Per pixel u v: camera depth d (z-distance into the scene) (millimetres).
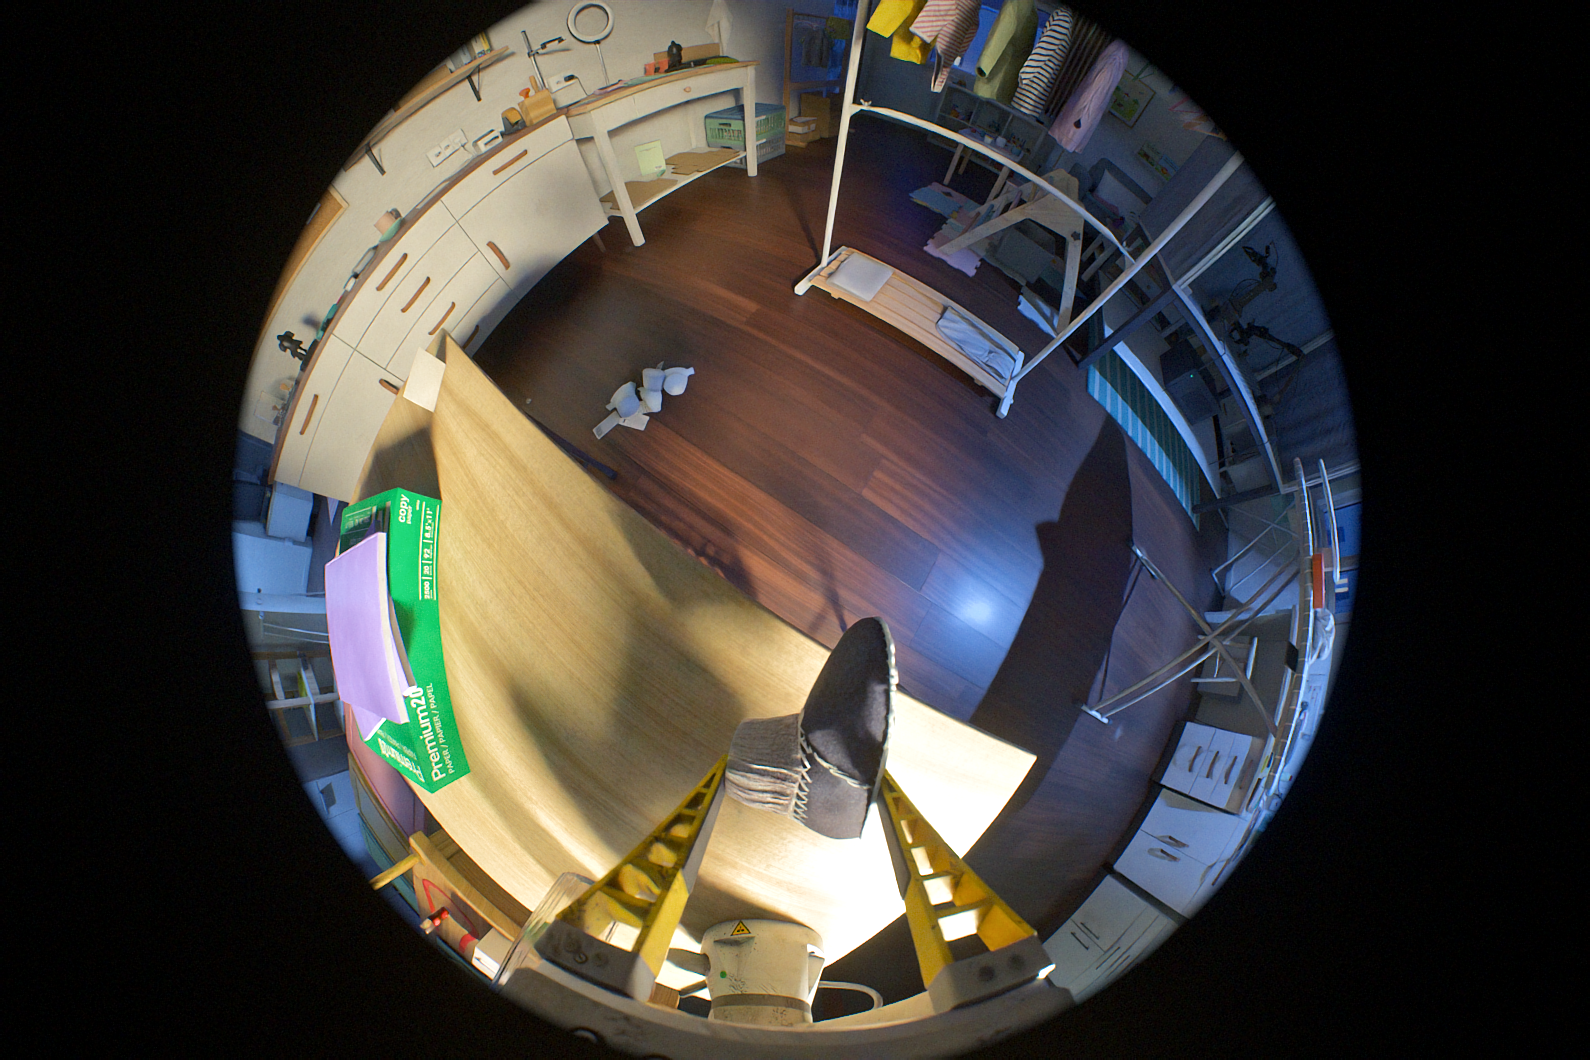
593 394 1009
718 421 1005
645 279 1138
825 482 980
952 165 1347
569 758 173
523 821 148
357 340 308
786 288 1143
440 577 193
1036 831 718
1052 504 1013
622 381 1023
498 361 1033
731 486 964
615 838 158
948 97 1295
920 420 1043
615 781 173
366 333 333
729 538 932
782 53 864
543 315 1091
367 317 308
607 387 1016
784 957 102
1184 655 528
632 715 188
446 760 129
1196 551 1033
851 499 974
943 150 1784
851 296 1057
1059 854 666
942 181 1538
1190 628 930
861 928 142
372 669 96
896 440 1022
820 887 158
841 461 997
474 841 122
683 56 499
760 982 73
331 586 100
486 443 223
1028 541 977
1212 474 890
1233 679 541
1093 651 900
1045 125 1044
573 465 223
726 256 1179
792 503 962
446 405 229
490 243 606
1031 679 876
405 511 157
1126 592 957
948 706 854
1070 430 1093
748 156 1240
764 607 216
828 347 1085
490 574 199
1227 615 757
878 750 103
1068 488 1033
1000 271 1292
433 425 223
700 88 639
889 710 107
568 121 486
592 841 154
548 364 1032
